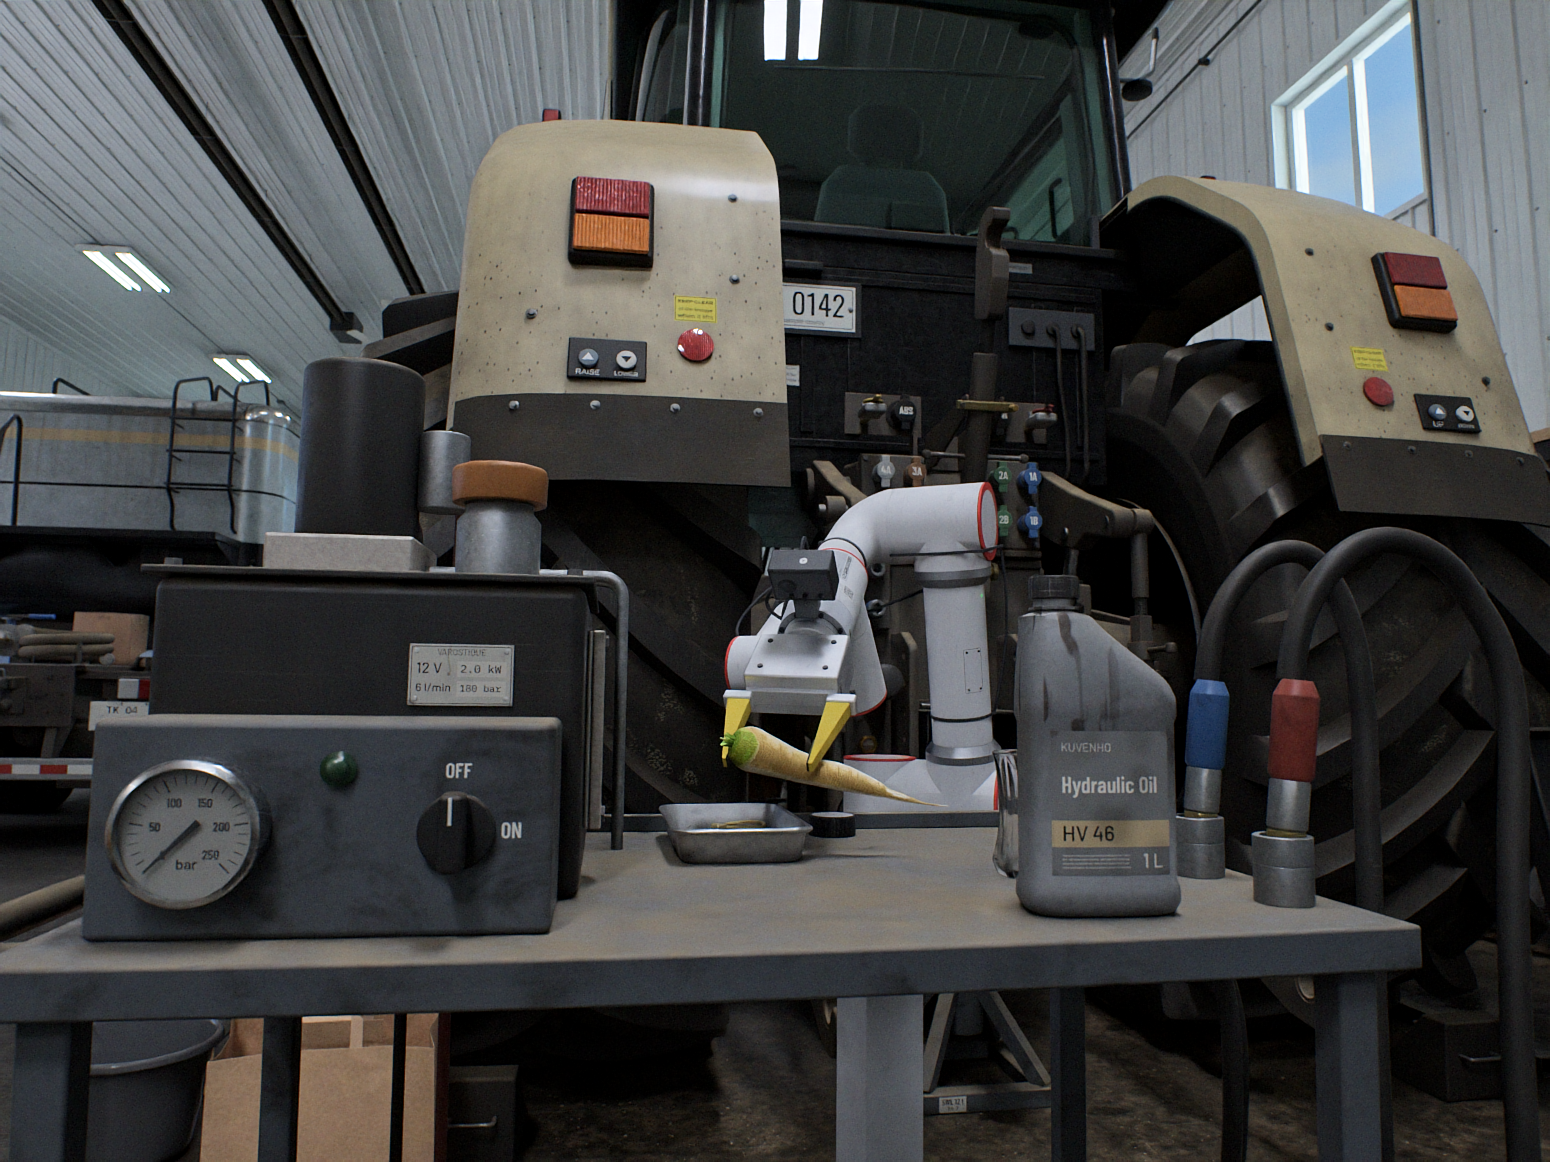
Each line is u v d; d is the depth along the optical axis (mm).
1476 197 4850
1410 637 2331
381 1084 1733
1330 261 2365
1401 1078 2562
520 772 653
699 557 2130
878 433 2799
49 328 13537
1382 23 5578
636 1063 2671
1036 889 709
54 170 9277
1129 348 3090
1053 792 711
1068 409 3111
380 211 9461
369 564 913
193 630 726
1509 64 4667
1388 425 2221
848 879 845
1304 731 758
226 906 616
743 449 1931
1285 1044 2838
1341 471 2144
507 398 1915
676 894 777
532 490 824
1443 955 2642
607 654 2027
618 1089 2496
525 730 656
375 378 943
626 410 1923
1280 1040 2871
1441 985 2597
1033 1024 3011
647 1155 2144
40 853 5638
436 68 7734
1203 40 7190
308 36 6840
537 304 1996
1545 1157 2127
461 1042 2303
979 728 1516
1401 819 2295
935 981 628
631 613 1988
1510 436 2300
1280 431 2588
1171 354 2832
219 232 10602
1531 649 2336
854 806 1586
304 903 624
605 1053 2454
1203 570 2660
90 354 14643
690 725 2073
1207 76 7152
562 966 593
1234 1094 1071
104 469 6682
